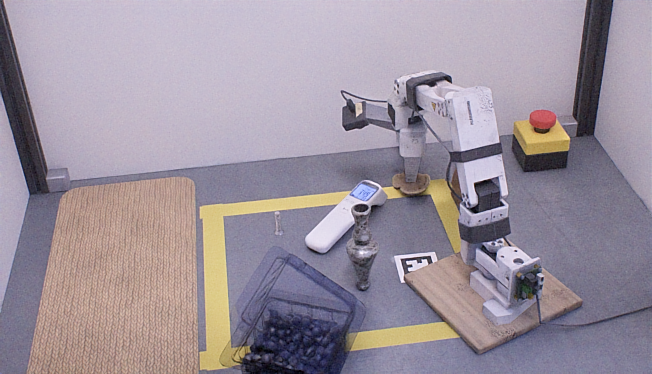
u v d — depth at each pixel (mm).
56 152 1403
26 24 1281
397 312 1154
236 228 1314
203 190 1397
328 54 1370
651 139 1274
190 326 1142
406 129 1267
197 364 1087
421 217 1318
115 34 1307
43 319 1164
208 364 1092
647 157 1293
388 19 1351
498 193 1113
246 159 1455
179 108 1388
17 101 1313
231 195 1383
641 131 1303
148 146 1418
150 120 1393
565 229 1281
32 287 1223
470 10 1360
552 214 1311
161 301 1183
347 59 1379
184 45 1331
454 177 1365
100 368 1088
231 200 1372
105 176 1438
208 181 1417
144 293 1198
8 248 1255
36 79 1330
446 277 1190
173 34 1319
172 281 1215
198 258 1260
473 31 1381
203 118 1403
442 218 1313
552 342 1099
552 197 1346
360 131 1454
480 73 1424
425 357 1087
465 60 1407
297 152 1461
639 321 1123
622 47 1337
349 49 1370
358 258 1142
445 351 1094
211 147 1434
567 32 1403
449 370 1068
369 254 1141
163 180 1417
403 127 1268
